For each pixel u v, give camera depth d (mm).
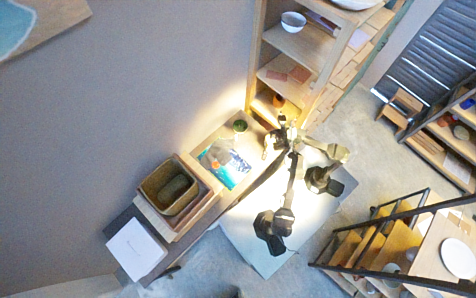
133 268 1097
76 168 849
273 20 1248
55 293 1247
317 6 802
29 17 420
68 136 724
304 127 1719
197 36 900
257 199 1479
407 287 903
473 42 1996
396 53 2581
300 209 1459
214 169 1555
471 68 2129
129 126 953
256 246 1349
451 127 2348
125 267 1096
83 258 1379
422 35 2290
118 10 577
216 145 1622
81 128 750
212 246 2233
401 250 1285
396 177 2635
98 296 1583
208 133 1643
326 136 2851
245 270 2142
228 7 909
